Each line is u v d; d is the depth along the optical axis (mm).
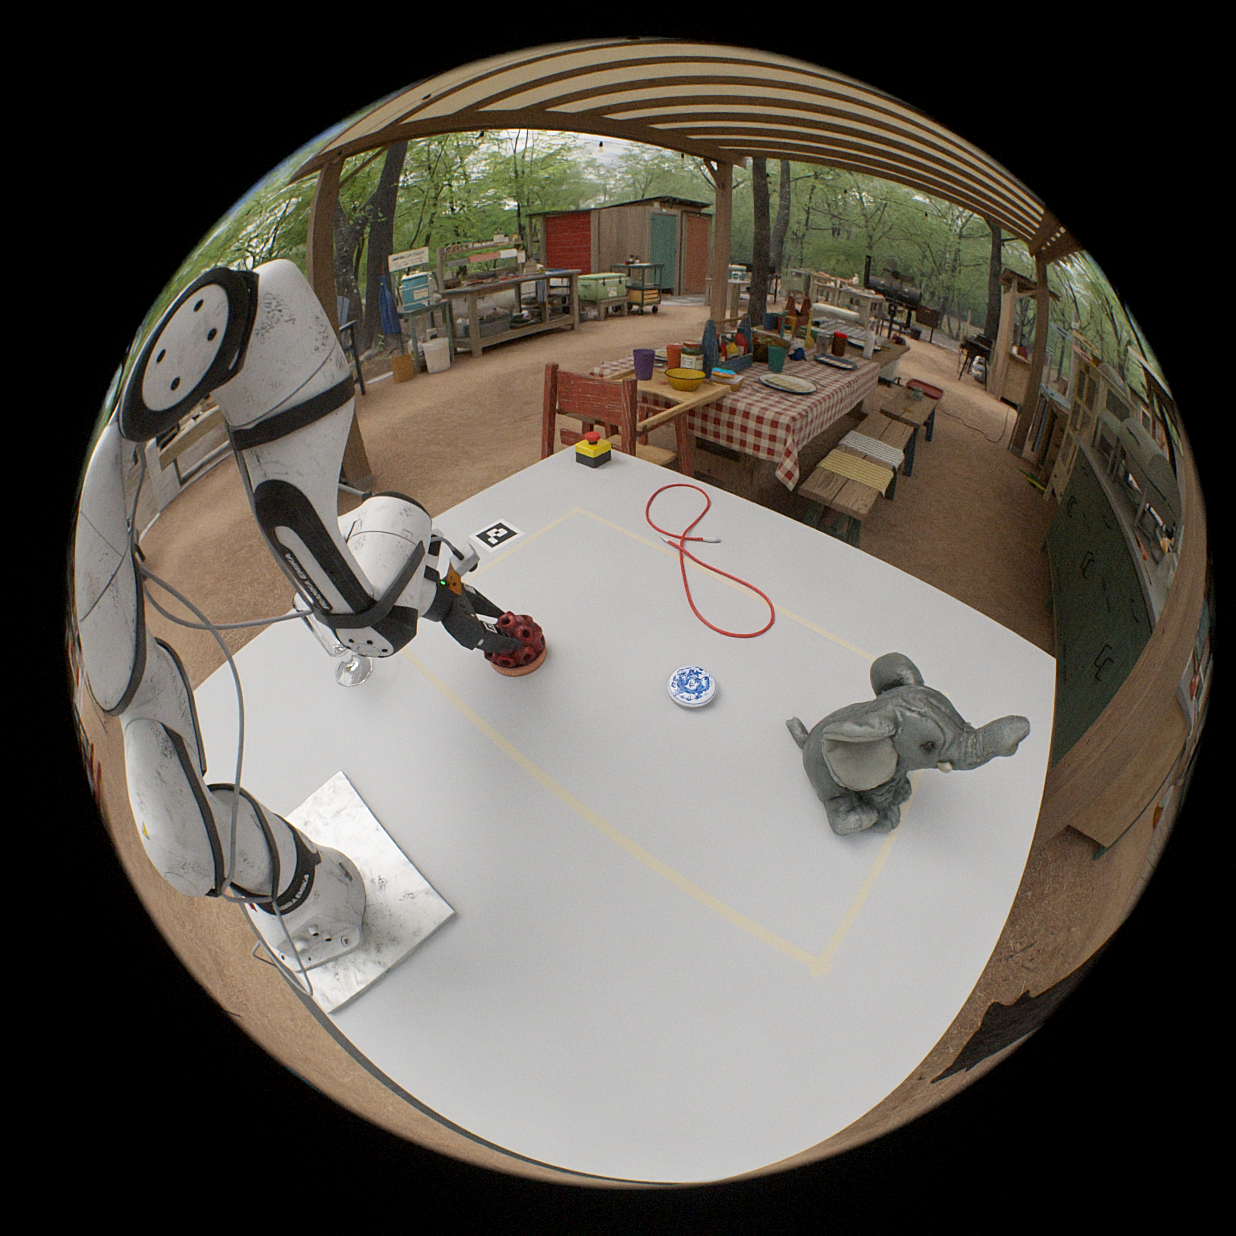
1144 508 1219
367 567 430
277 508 282
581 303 6442
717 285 4720
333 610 392
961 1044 587
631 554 968
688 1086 320
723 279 4646
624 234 7546
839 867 523
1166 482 717
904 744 453
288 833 373
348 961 388
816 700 716
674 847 555
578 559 955
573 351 4993
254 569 2170
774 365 2015
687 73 1019
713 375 1761
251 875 284
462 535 1017
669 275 8475
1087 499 1632
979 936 408
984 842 515
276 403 236
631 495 1133
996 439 3920
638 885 518
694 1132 251
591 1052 358
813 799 597
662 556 965
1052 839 1112
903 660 518
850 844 545
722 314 4989
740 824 576
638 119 2392
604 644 796
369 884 475
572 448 1322
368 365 5458
